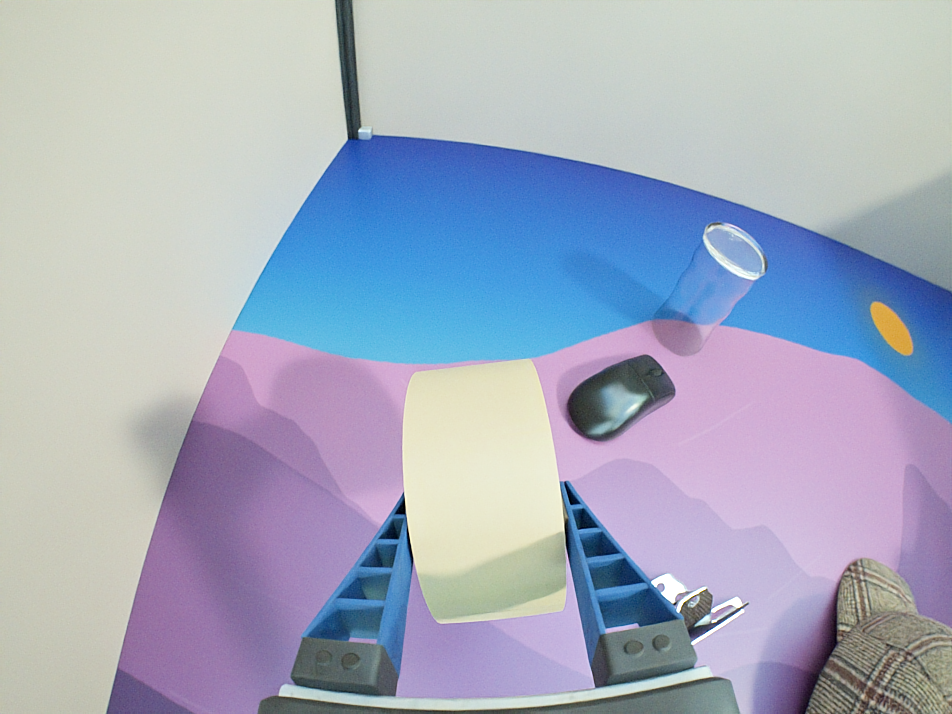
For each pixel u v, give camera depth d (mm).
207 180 310
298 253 472
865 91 404
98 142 180
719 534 335
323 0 396
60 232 169
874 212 568
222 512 306
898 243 604
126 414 253
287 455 343
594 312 463
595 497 350
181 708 209
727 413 407
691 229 575
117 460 243
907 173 481
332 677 77
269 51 335
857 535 334
